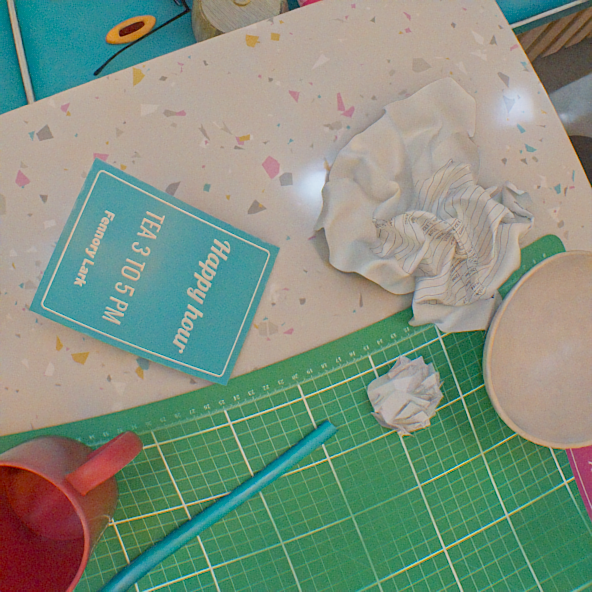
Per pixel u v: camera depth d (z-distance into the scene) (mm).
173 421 343
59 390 350
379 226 373
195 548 305
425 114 412
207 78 440
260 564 301
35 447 286
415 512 314
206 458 332
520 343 355
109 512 282
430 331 368
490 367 302
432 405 327
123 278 342
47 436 324
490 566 300
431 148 420
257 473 323
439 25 461
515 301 348
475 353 360
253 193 408
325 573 299
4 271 381
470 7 469
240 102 433
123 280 342
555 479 320
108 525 309
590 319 344
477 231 367
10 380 351
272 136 424
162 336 343
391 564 301
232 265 374
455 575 298
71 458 289
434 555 303
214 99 434
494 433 335
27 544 284
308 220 401
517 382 338
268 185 410
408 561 301
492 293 340
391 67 446
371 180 392
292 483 325
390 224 367
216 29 707
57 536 302
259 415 346
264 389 353
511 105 436
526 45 1034
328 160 418
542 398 328
